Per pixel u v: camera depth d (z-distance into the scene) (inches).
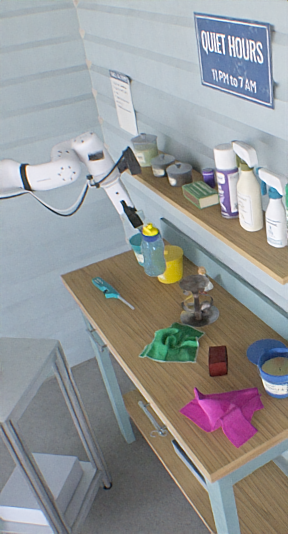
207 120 62.95
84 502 81.96
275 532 73.63
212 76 57.96
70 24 85.33
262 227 56.37
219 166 55.45
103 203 103.44
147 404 62.76
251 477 81.29
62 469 81.90
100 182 58.47
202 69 59.13
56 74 87.76
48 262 101.69
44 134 91.35
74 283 78.31
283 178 49.12
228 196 57.20
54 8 83.04
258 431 54.38
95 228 105.02
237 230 56.35
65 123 92.14
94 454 84.52
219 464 51.19
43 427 102.07
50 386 111.36
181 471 82.59
